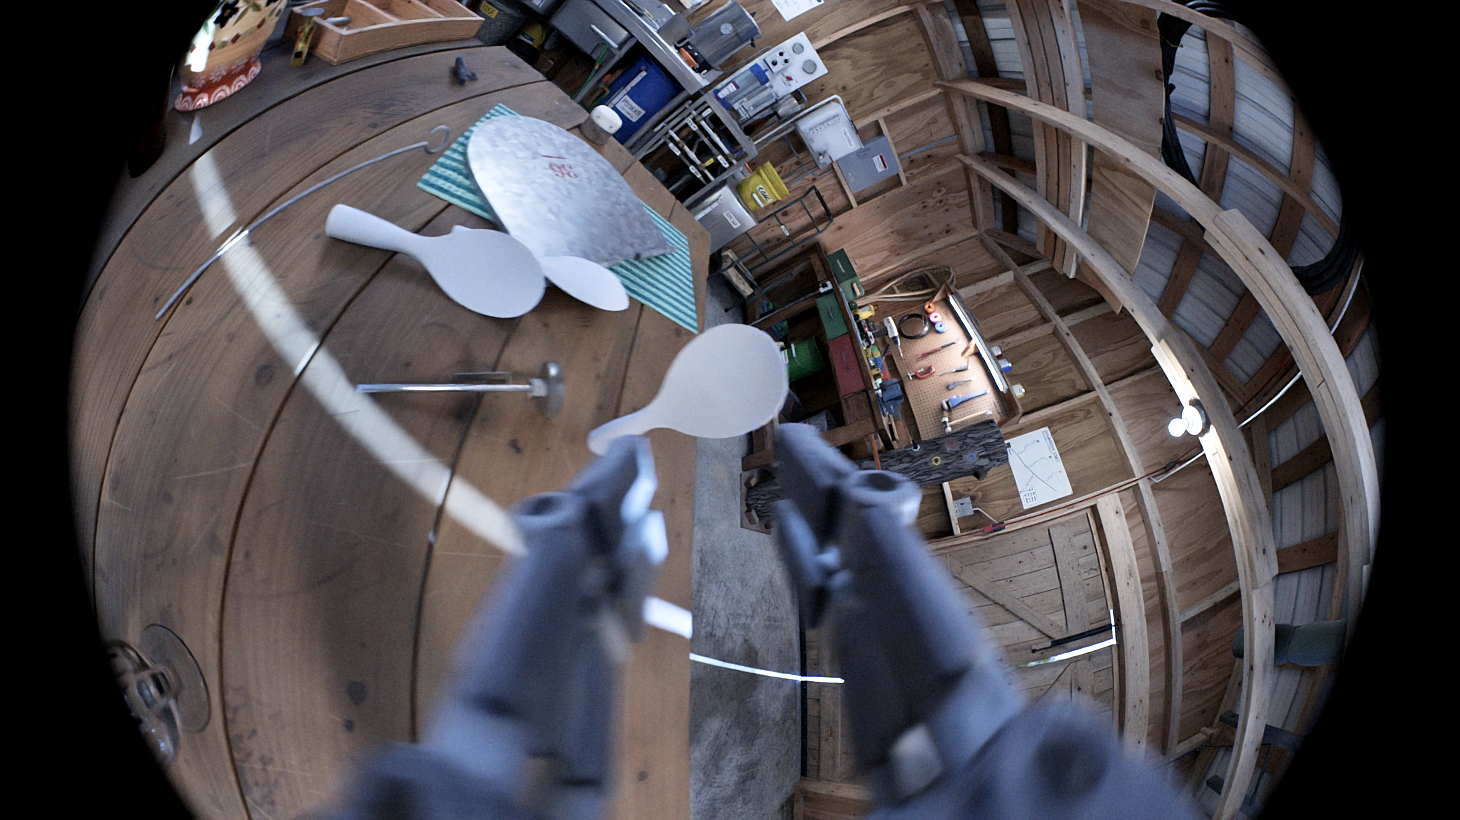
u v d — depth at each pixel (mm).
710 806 842
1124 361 1087
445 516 167
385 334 151
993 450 1131
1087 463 1158
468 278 208
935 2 596
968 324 1745
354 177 112
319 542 89
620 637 70
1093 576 938
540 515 54
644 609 83
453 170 199
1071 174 705
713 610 1359
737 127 1208
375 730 68
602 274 319
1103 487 1047
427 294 183
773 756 1276
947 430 1733
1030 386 1541
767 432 1941
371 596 107
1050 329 1487
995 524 1348
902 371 2130
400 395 157
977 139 1360
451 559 161
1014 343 1664
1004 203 1659
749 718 1264
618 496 75
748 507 1819
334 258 111
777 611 1791
